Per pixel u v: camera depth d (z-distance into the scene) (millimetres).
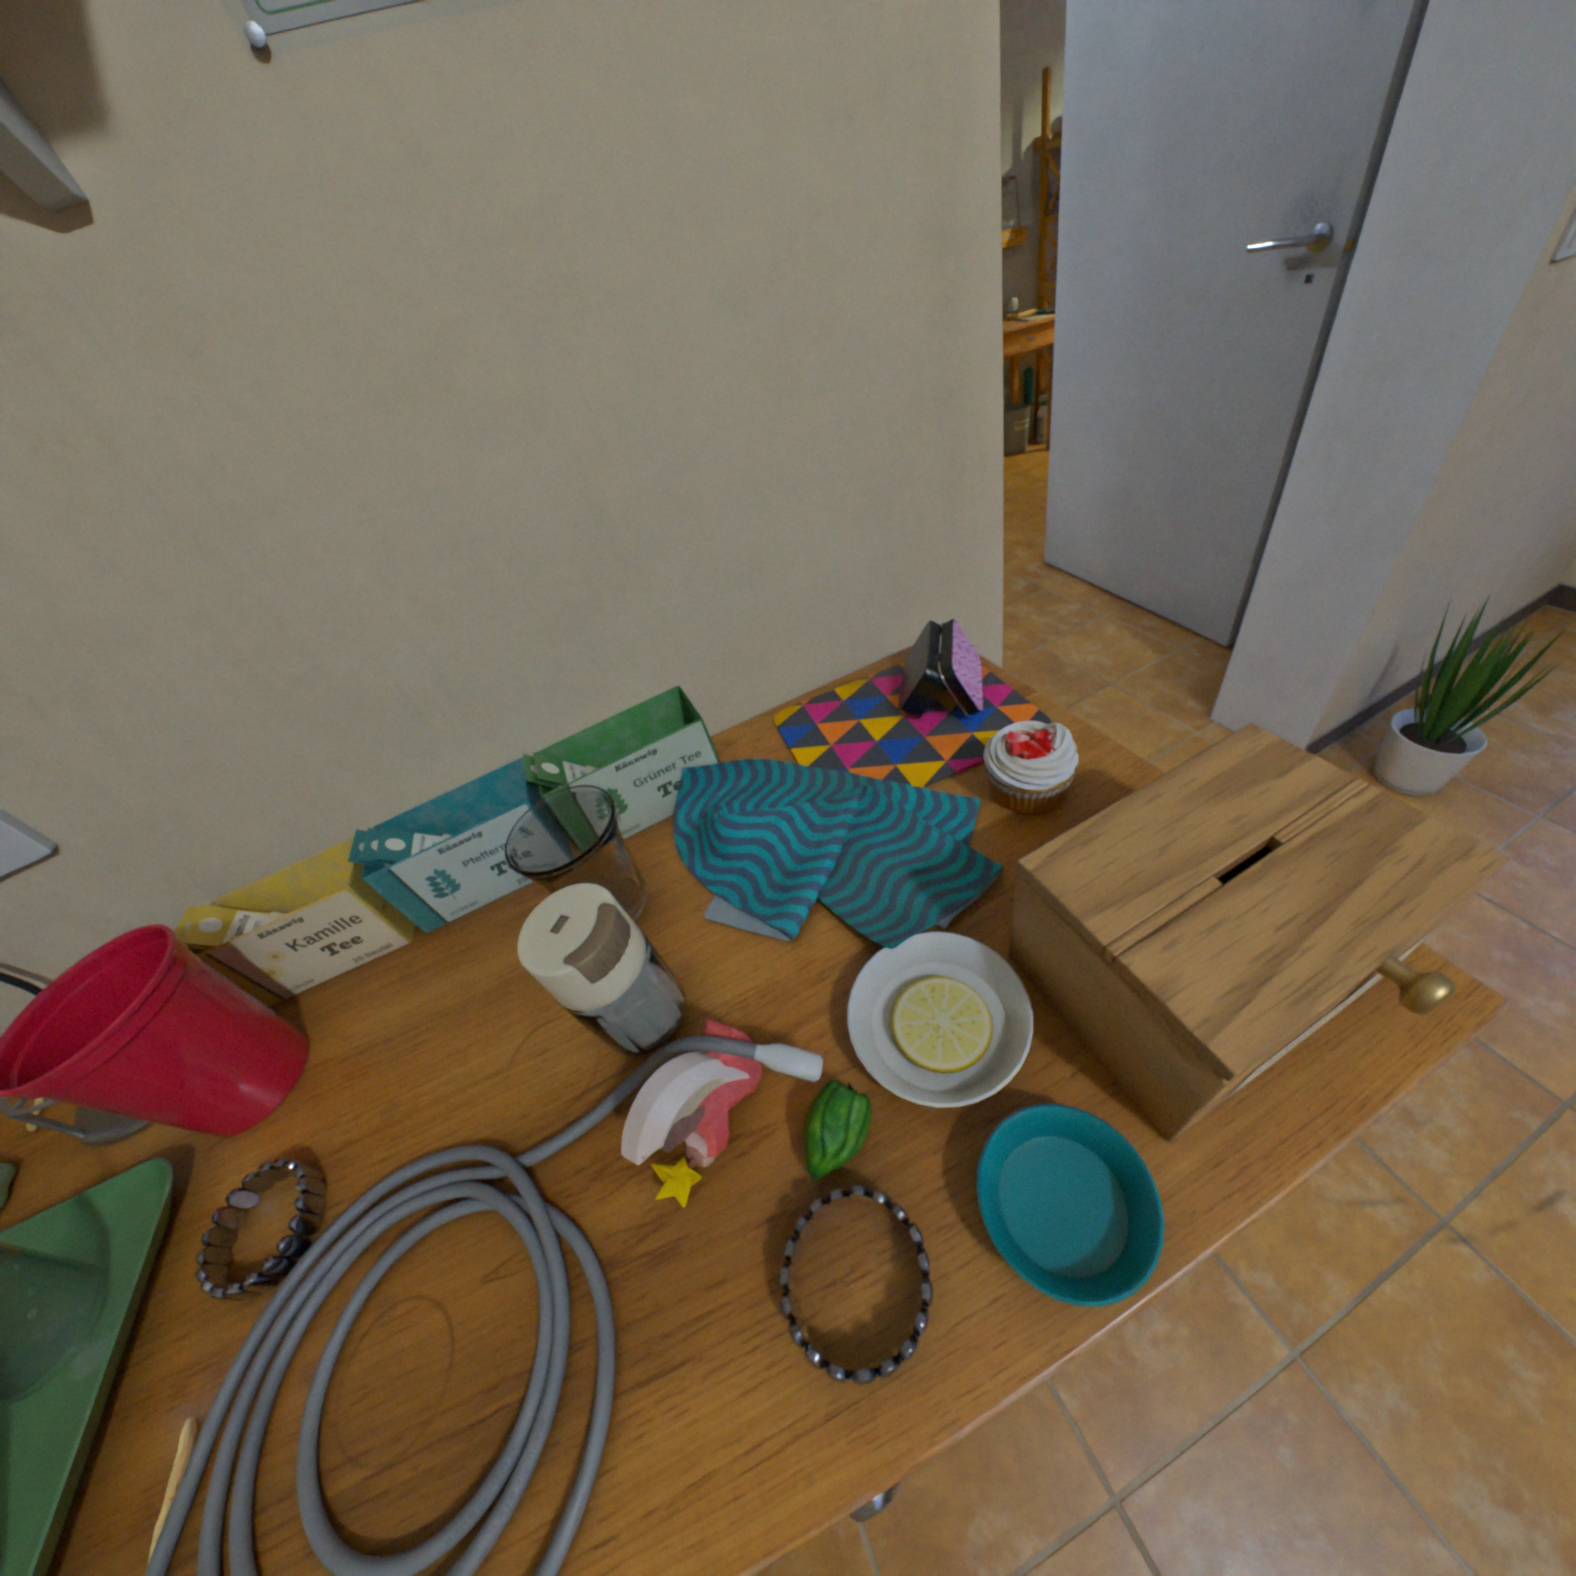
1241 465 1463
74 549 317
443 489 383
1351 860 230
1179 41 1159
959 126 375
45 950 436
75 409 286
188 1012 319
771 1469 202
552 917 296
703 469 446
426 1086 358
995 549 606
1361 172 994
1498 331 756
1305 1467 611
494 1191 287
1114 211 1473
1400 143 754
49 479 296
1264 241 1148
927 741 487
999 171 401
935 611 622
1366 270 855
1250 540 1527
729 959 380
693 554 483
